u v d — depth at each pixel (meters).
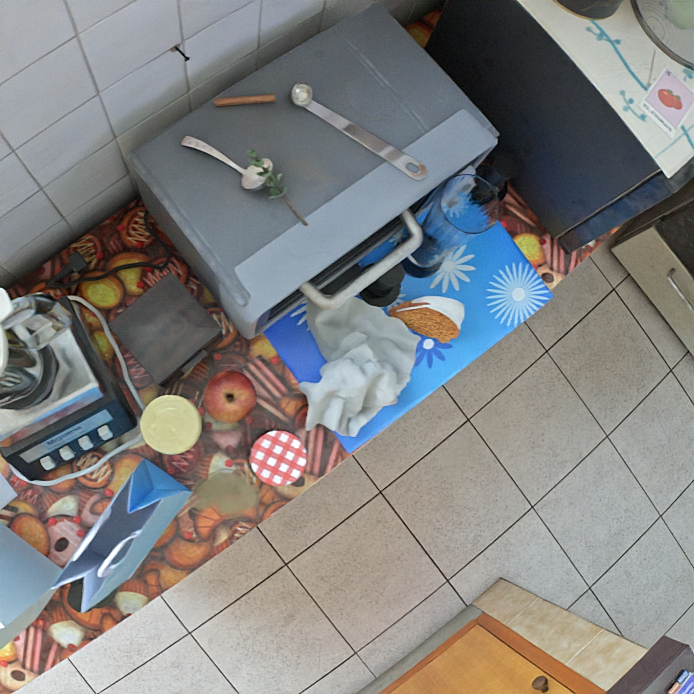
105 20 0.559
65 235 0.912
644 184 0.668
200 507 0.836
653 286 1.685
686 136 0.638
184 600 1.597
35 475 0.806
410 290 0.897
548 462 1.676
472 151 0.721
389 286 0.817
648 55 0.658
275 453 0.755
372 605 1.600
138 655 1.565
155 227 0.909
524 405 1.706
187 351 0.783
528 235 0.916
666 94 0.646
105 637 1.573
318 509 1.647
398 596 1.605
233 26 0.710
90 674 1.552
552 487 1.663
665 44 0.651
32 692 1.537
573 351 1.737
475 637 1.415
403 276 0.819
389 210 0.705
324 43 0.748
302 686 1.556
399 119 0.730
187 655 1.568
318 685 1.556
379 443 1.682
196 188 0.709
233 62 0.787
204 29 0.679
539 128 0.779
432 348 0.881
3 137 0.616
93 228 0.957
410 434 1.688
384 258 0.718
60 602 0.808
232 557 1.620
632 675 0.817
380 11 0.760
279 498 0.841
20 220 0.785
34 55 0.538
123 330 0.787
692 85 0.653
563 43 0.655
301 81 0.737
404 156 0.716
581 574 1.616
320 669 1.565
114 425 0.806
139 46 0.630
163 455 0.849
